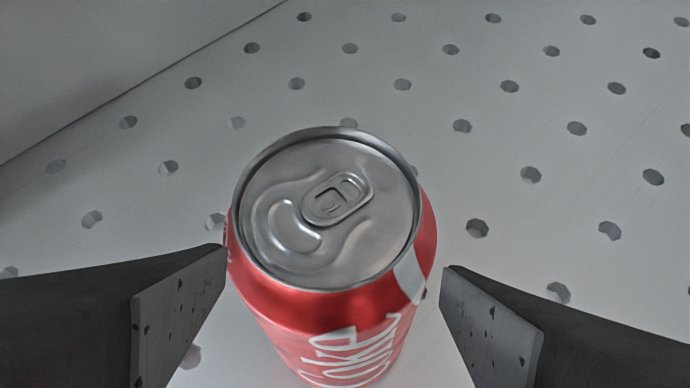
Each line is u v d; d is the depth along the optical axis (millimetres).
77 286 50
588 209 250
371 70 313
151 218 254
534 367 54
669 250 236
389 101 297
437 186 261
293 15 348
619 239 240
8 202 262
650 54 325
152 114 296
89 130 290
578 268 232
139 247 244
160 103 301
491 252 238
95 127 291
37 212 257
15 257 242
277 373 208
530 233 243
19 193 265
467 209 252
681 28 331
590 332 52
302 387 204
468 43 326
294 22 344
